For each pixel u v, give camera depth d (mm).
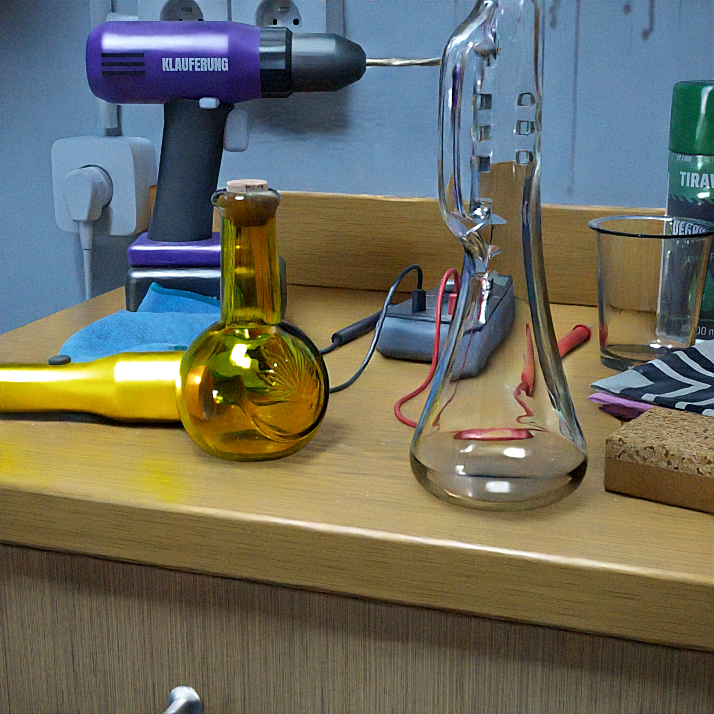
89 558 646
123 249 1157
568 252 1006
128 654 652
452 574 567
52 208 1171
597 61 978
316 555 588
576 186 1007
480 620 581
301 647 616
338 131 1061
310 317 979
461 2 1001
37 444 693
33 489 633
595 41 974
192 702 642
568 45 982
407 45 1023
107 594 647
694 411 694
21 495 636
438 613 587
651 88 969
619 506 605
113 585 644
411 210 1040
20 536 643
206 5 1028
